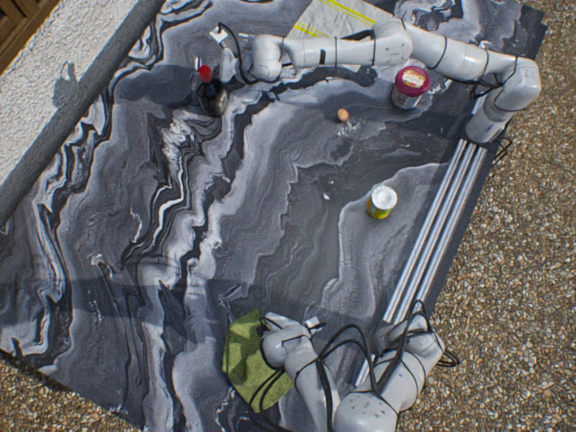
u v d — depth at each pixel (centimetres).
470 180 150.7
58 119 177.8
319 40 112.2
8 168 164.9
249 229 147.7
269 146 156.7
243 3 174.9
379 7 174.4
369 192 151.6
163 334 137.7
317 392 80.9
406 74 152.5
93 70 184.3
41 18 151.7
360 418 66.2
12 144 161.6
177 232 147.4
